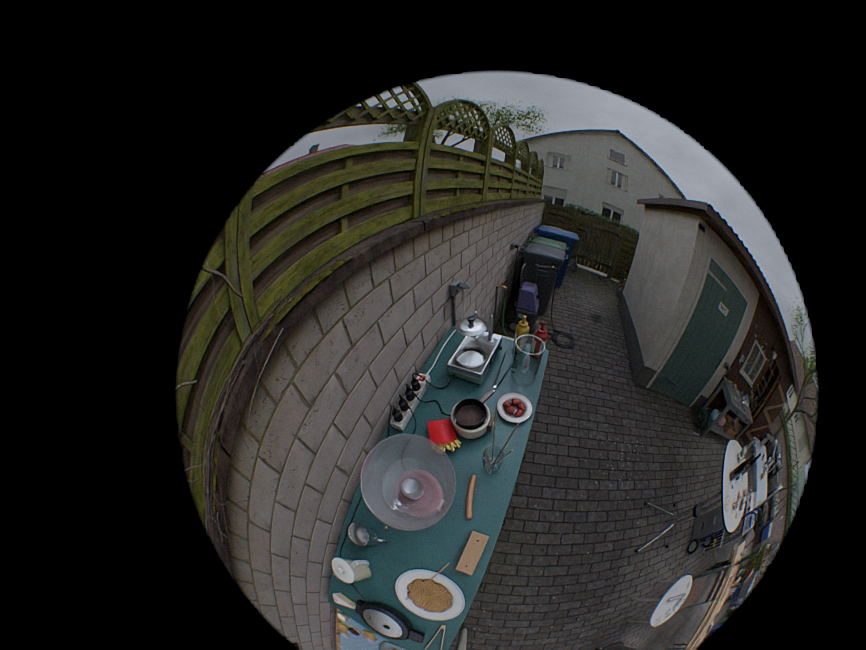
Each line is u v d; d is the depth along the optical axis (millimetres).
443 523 724
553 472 1745
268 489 262
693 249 888
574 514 1534
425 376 1056
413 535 678
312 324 412
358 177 258
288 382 371
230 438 112
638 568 1140
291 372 377
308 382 457
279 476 330
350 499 737
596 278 4149
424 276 902
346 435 690
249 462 195
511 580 1199
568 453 1851
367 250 462
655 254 1801
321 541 483
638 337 2428
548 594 1108
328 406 569
